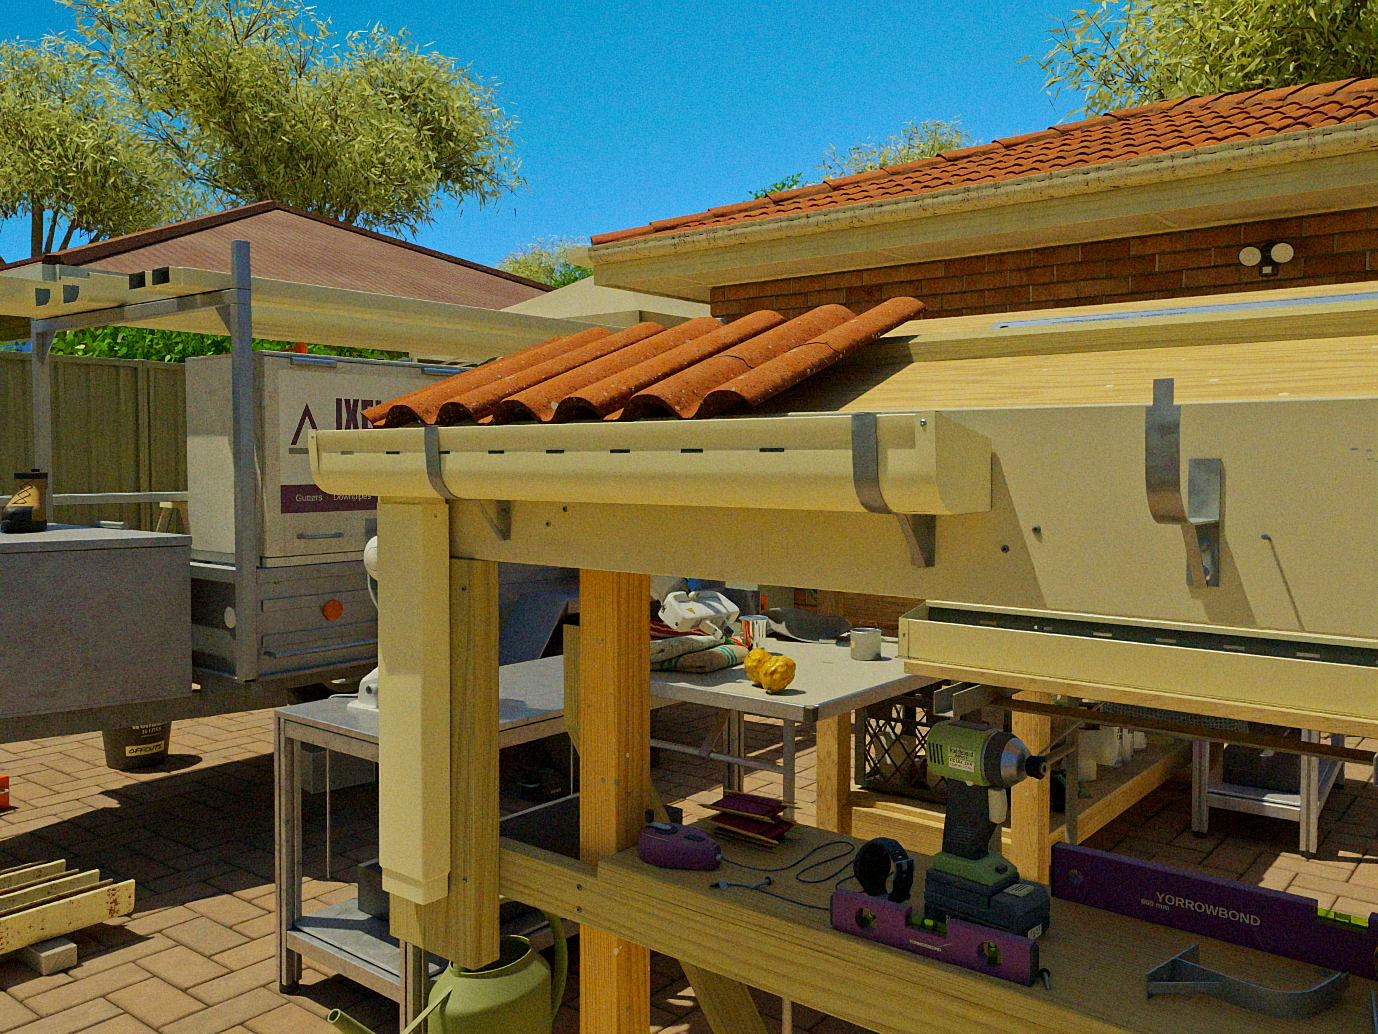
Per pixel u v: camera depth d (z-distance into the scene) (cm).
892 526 115.0
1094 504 102.2
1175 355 120.4
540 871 155.3
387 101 3266.5
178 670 315.8
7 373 717.6
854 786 321.0
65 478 743.1
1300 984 114.9
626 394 136.8
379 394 340.6
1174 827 355.3
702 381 131.3
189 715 324.4
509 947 219.1
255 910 289.2
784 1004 218.1
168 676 314.4
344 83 3288.3
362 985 248.3
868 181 688.3
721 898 135.4
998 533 108.0
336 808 371.3
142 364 778.2
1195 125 578.9
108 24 2884.5
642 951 155.8
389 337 433.1
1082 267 551.7
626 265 669.0
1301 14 1882.3
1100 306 149.9
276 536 315.7
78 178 4368.7
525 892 157.3
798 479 108.4
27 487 334.4
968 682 190.5
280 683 338.6
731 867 145.5
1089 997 111.4
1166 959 120.0
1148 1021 106.9
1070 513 103.6
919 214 541.4
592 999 154.8
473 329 404.4
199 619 328.9
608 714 151.1
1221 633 175.7
